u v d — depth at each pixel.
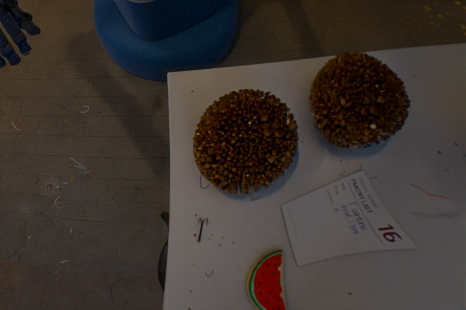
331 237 0.383
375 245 0.364
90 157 1.319
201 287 0.415
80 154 1.336
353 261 0.364
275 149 0.381
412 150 0.398
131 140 1.302
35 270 1.164
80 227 1.203
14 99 1.533
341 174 0.418
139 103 1.359
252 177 0.380
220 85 0.556
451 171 0.378
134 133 1.311
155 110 1.326
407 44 1.070
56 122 1.426
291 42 1.261
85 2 1.653
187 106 0.558
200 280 0.421
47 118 1.446
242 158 0.391
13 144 1.437
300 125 0.479
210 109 0.446
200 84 0.568
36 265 1.173
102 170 1.282
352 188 0.402
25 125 1.461
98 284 1.077
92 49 1.529
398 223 0.368
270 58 1.265
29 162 1.381
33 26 0.511
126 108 1.365
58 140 1.389
